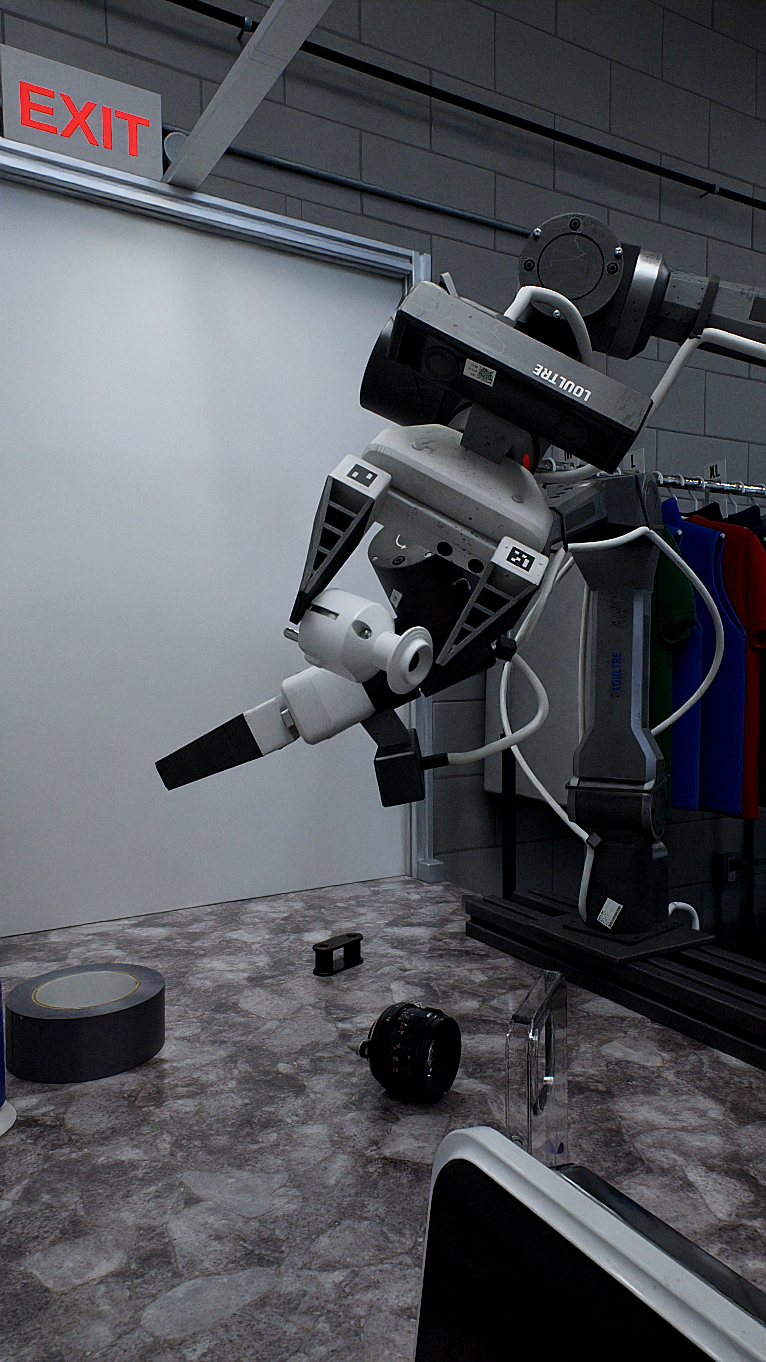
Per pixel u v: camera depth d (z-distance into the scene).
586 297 0.486
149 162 1.959
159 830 1.120
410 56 2.327
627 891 0.860
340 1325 0.435
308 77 2.193
